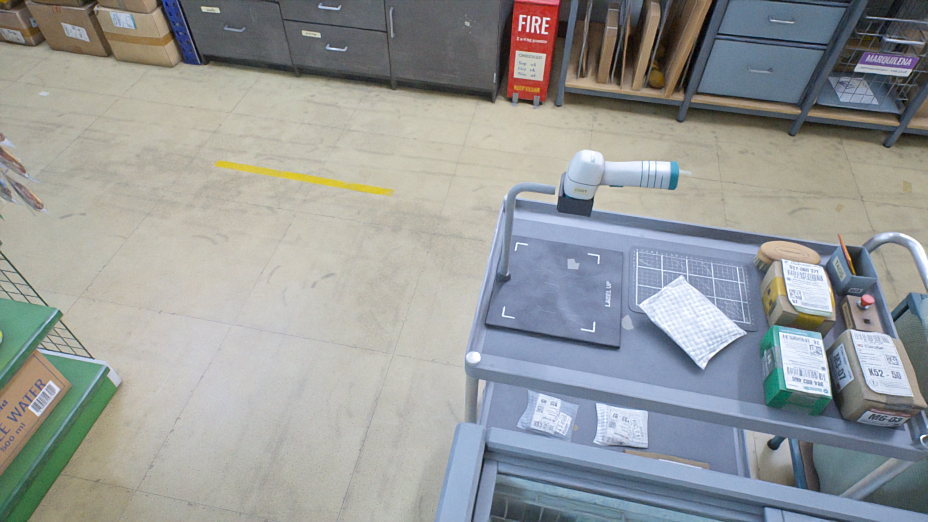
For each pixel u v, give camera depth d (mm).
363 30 2888
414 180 2653
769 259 1173
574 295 1137
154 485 1736
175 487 1732
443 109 3022
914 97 2689
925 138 2920
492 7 2674
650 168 898
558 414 1718
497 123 2950
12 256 2312
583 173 908
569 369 1039
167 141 2806
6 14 3214
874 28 3168
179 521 1670
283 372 1990
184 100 3031
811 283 1084
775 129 2953
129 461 1782
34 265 2284
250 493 1724
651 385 1021
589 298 1133
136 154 2738
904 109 2837
